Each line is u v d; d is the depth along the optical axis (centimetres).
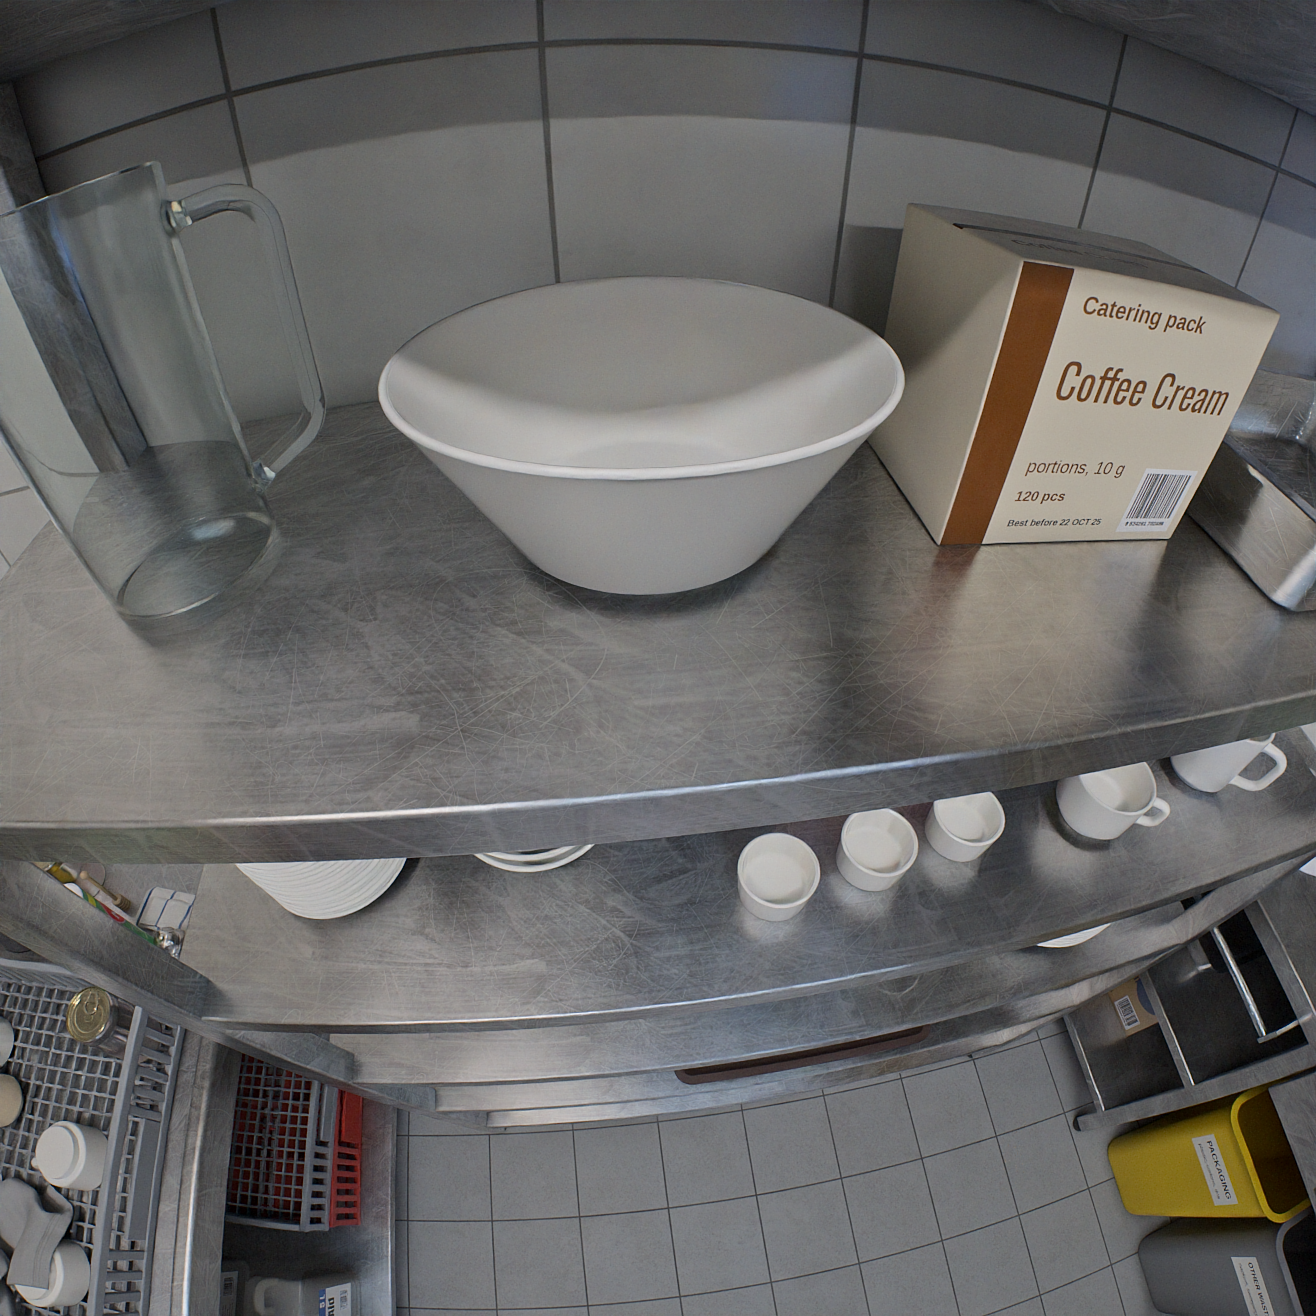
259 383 42.2
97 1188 50.0
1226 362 26.0
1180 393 27.2
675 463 36.1
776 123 35.1
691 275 42.2
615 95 32.8
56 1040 61.5
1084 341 24.9
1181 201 39.1
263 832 21.6
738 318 34.7
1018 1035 119.6
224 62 26.3
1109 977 92.5
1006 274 23.4
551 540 24.6
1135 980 126.6
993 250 23.9
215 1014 42.3
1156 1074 121.0
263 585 30.1
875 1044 97.1
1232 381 26.8
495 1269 107.6
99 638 27.3
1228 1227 84.8
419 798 22.2
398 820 21.9
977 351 26.6
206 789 21.8
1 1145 49.7
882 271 43.2
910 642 28.1
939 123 35.4
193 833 21.2
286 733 23.9
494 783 22.8
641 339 36.0
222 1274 81.2
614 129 34.4
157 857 22.3
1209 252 42.2
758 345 34.5
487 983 46.6
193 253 34.2
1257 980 104.4
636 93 32.9
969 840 55.2
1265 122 33.5
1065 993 102.9
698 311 35.2
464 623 28.4
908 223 30.5
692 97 33.4
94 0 15.3
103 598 29.4
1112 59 31.5
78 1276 41.0
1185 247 42.0
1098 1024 131.1
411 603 29.2
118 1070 61.6
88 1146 50.5
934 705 25.6
